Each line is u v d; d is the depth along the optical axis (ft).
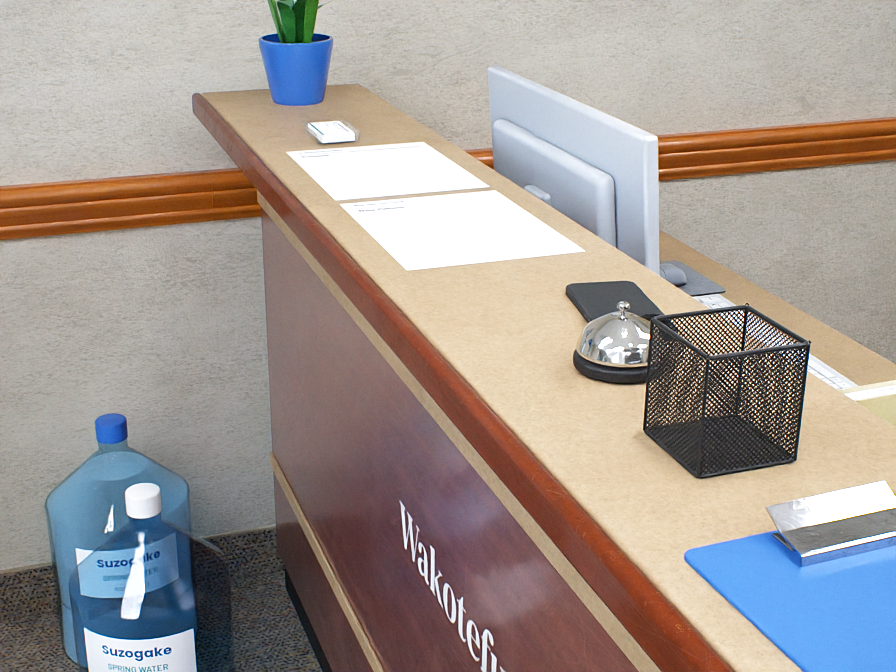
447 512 5.167
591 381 3.734
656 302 4.359
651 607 2.664
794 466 3.246
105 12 7.616
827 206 9.891
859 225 10.059
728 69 9.179
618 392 3.663
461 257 4.790
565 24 8.635
